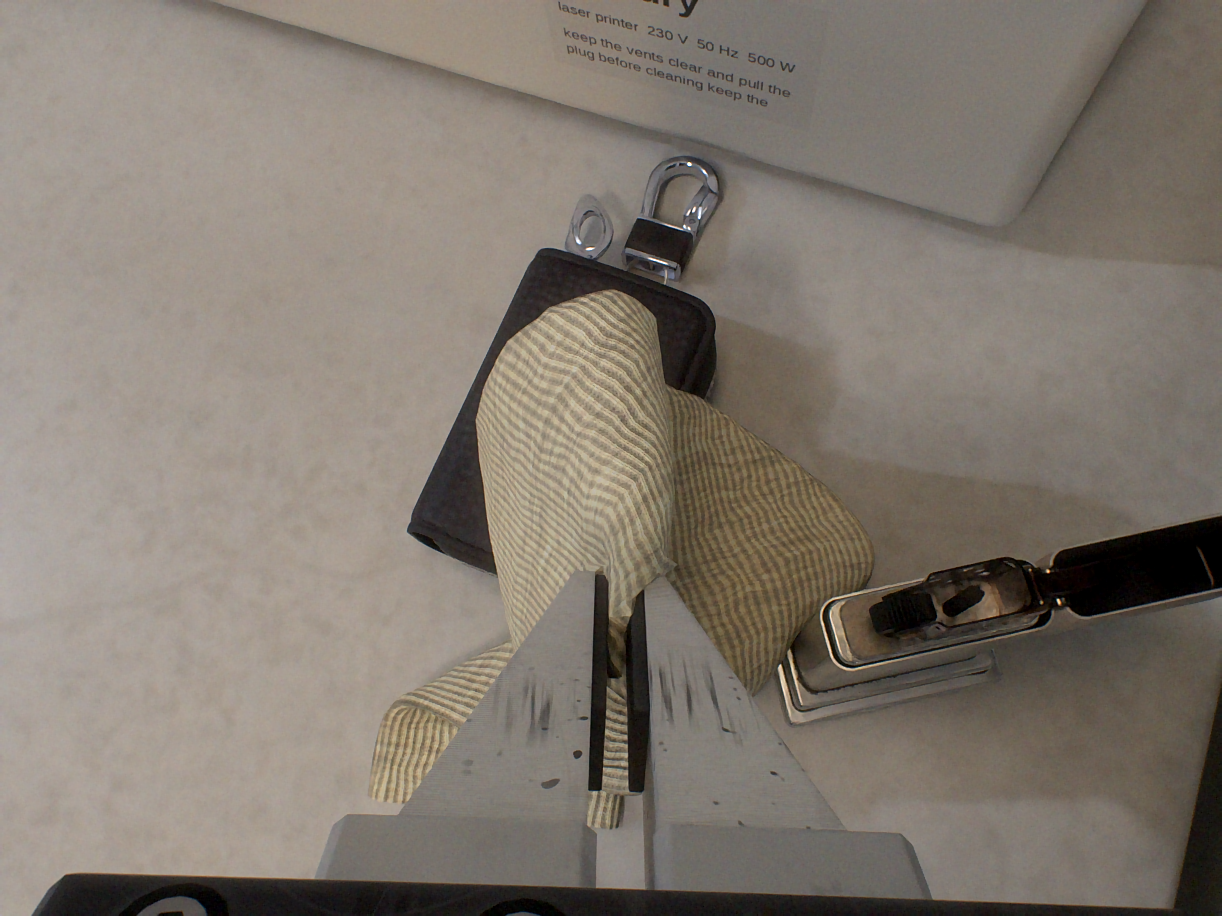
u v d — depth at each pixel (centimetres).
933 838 21.3
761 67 22.4
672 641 13.1
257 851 22.4
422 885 7.3
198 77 29.7
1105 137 26.5
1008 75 19.9
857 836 9.4
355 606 24.0
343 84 29.2
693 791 10.3
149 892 7.2
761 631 20.1
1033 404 24.3
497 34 25.2
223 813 22.7
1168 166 26.1
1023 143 21.5
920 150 23.0
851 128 23.2
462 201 27.6
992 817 21.4
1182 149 26.2
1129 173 26.1
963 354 24.9
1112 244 25.5
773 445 24.5
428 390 25.8
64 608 24.6
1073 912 7.4
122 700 23.8
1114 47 18.6
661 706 11.7
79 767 23.3
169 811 22.8
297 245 27.5
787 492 22.4
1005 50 19.3
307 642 23.8
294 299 27.0
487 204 27.5
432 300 26.6
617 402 15.5
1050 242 25.7
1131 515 23.2
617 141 27.8
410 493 24.9
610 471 14.9
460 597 23.9
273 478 25.3
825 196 26.7
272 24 30.2
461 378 25.8
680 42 22.7
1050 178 26.3
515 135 28.1
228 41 30.1
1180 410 23.9
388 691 23.3
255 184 28.3
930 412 24.4
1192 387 24.1
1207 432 23.7
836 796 21.7
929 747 21.9
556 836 9.2
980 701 22.1
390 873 8.7
